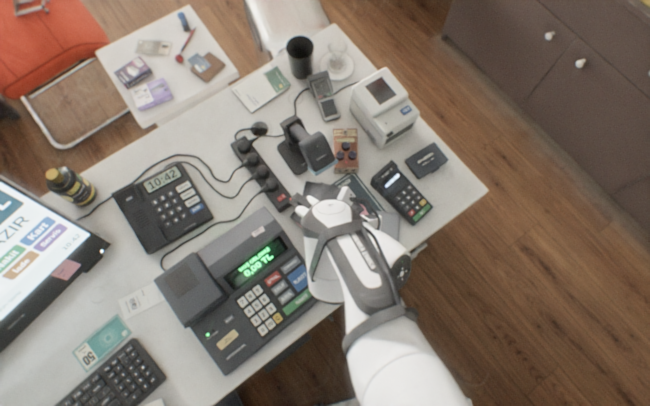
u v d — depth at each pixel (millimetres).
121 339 1060
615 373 1745
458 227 1941
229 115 1278
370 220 830
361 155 1240
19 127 2079
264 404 1688
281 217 1173
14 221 886
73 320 1076
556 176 2032
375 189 1193
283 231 1047
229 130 1261
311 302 1066
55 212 950
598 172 1901
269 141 1251
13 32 1664
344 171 1204
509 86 2046
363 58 1353
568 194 2002
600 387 1727
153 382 1013
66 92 2148
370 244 591
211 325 1023
